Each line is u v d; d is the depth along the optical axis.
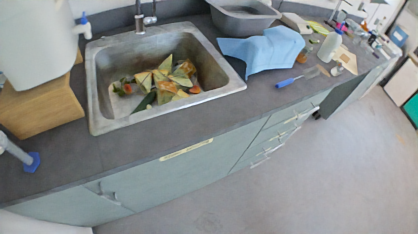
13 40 0.200
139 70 0.740
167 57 0.759
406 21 1.767
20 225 0.356
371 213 1.143
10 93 0.288
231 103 0.497
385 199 1.223
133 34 0.646
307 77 0.612
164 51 0.728
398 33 1.836
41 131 0.368
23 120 0.311
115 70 0.681
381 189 1.291
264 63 0.545
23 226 0.369
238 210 1.152
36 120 0.336
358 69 0.767
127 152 0.382
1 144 0.221
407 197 1.224
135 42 0.634
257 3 0.760
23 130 0.329
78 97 0.450
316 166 1.402
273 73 0.600
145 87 0.652
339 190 1.279
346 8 1.227
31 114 0.316
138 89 0.710
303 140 1.545
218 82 0.625
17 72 0.246
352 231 1.057
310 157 1.449
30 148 0.340
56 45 0.271
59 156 0.347
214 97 0.499
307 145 1.518
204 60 0.669
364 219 1.114
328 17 1.213
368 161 1.481
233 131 0.556
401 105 2.297
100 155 0.368
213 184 1.245
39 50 0.249
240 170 1.327
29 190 0.284
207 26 0.737
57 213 0.481
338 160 1.457
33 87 0.306
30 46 0.231
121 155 0.376
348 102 1.588
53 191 0.314
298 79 0.604
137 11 0.571
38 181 0.302
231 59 0.613
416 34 1.673
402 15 1.793
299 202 1.209
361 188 1.296
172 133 0.424
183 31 0.691
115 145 0.387
